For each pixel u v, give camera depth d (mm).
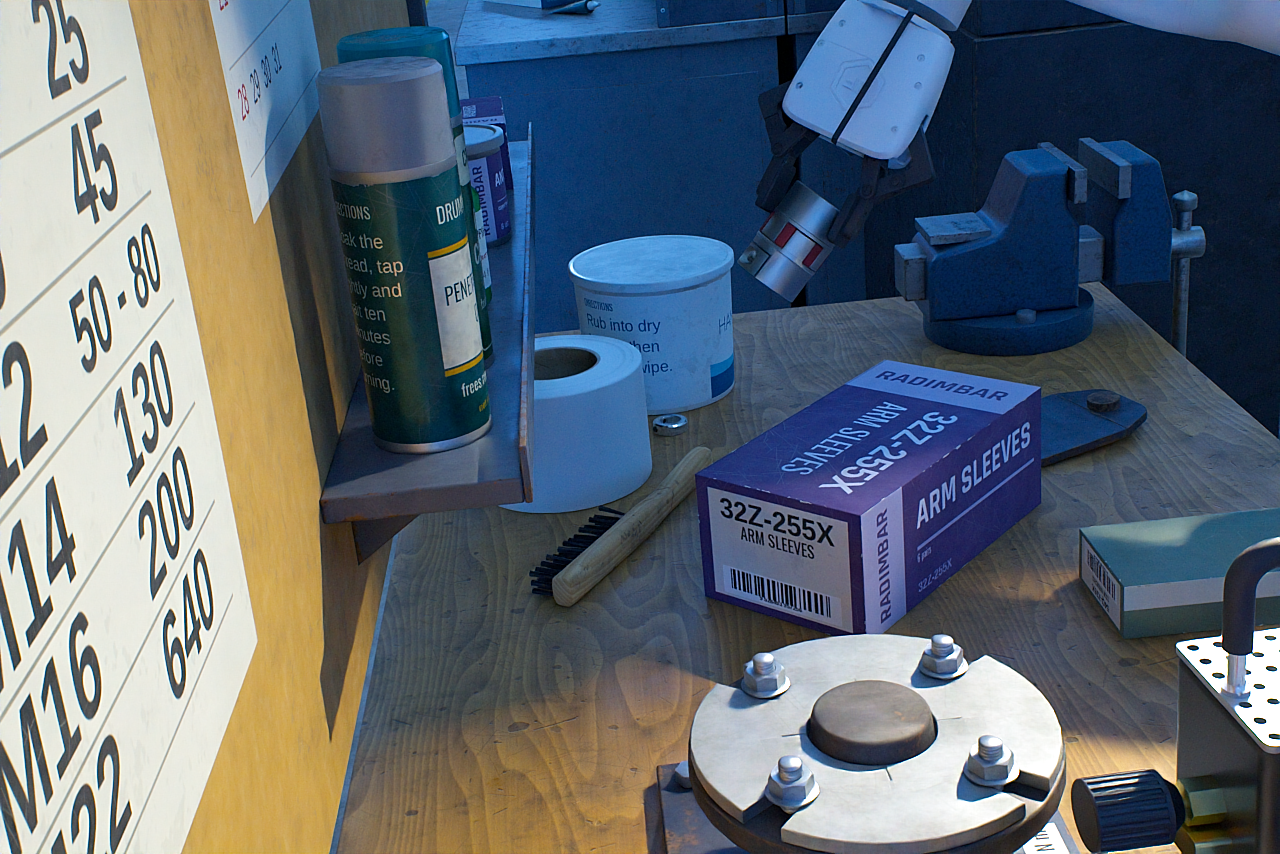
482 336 989
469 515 1355
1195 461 1336
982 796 763
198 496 594
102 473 488
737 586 1162
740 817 770
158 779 515
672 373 1512
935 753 797
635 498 1358
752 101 3871
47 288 457
